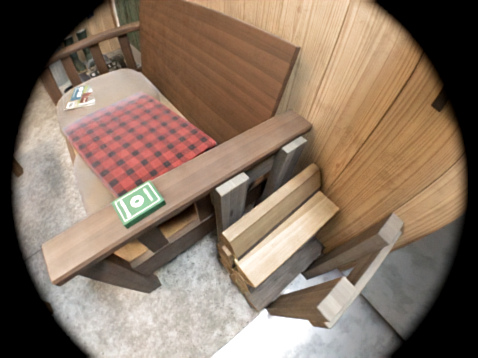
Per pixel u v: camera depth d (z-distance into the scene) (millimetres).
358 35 387
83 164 701
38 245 882
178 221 707
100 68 1092
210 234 994
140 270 634
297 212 666
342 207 707
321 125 603
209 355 718
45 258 337
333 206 686
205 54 710
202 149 663
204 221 694
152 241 562
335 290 367
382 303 731
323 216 663
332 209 679
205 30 658
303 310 421
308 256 840
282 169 623
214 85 742
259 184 794
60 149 1238
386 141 466
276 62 510
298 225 640
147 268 659
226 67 657
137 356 689
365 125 490
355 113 496
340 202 703
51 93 972
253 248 589
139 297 815
